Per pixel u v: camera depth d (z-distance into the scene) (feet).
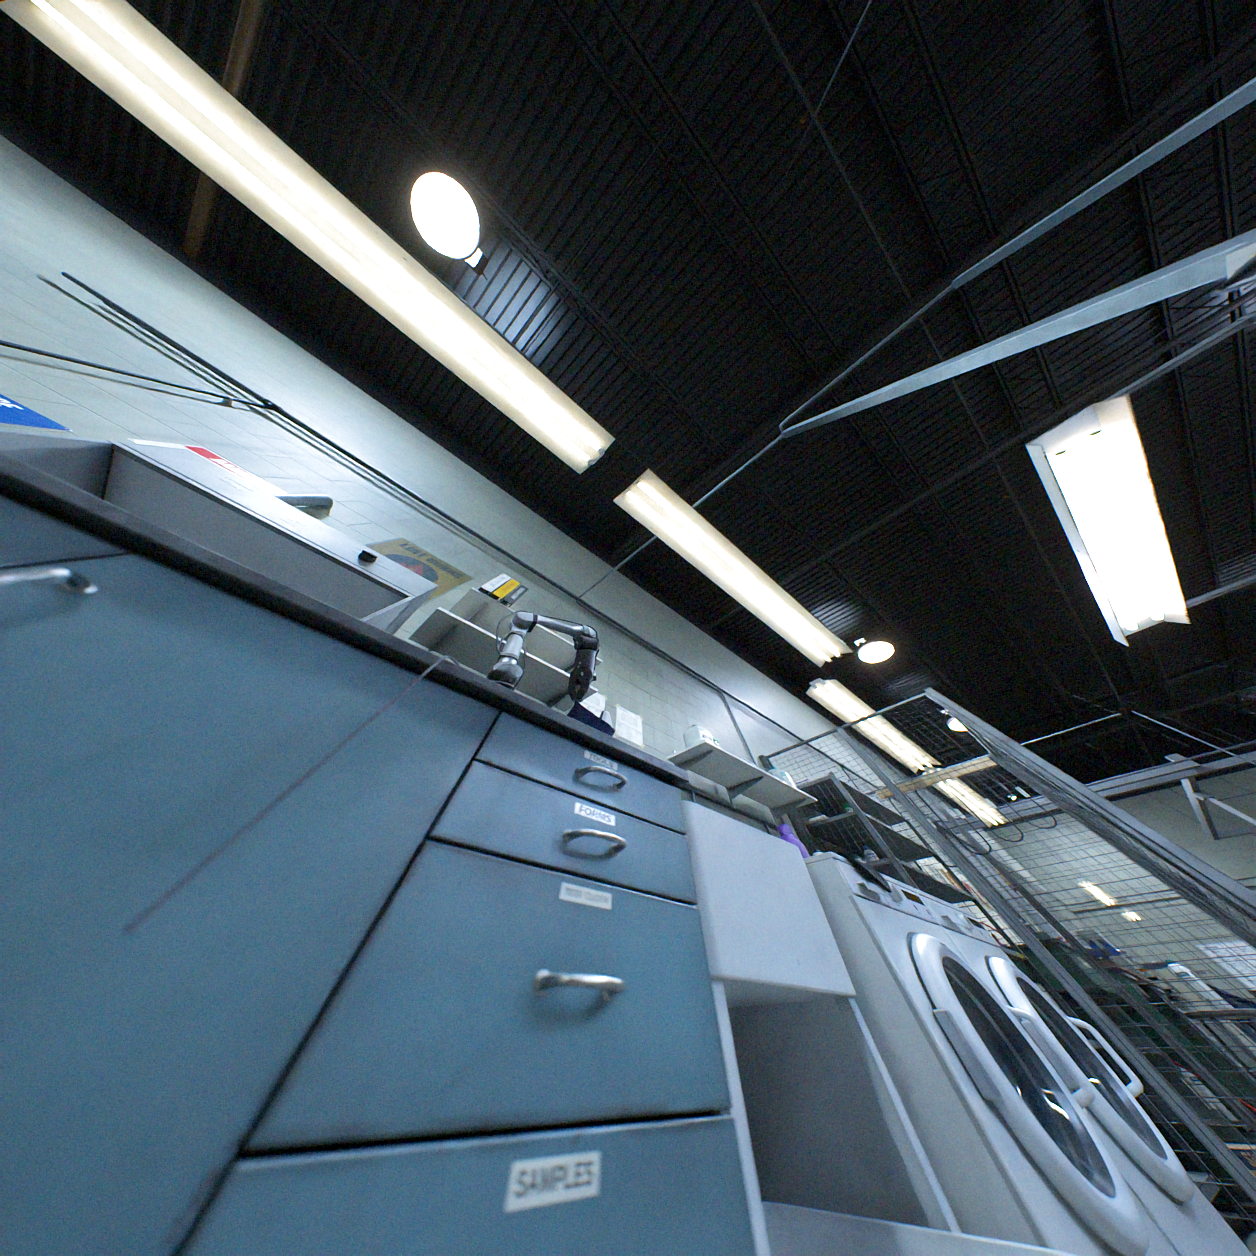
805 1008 2.587
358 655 1.648
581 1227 0.822
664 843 1.991
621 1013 1.210
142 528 1.364
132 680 1.061
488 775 1.598
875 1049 2.079
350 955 0.918
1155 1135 2.768
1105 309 2.234
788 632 8.566
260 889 0.906
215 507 2.610
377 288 4.778
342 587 3.050
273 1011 0.782
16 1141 0.549
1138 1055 3.498
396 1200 0.706
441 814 1.339
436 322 5.010
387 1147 0.748
